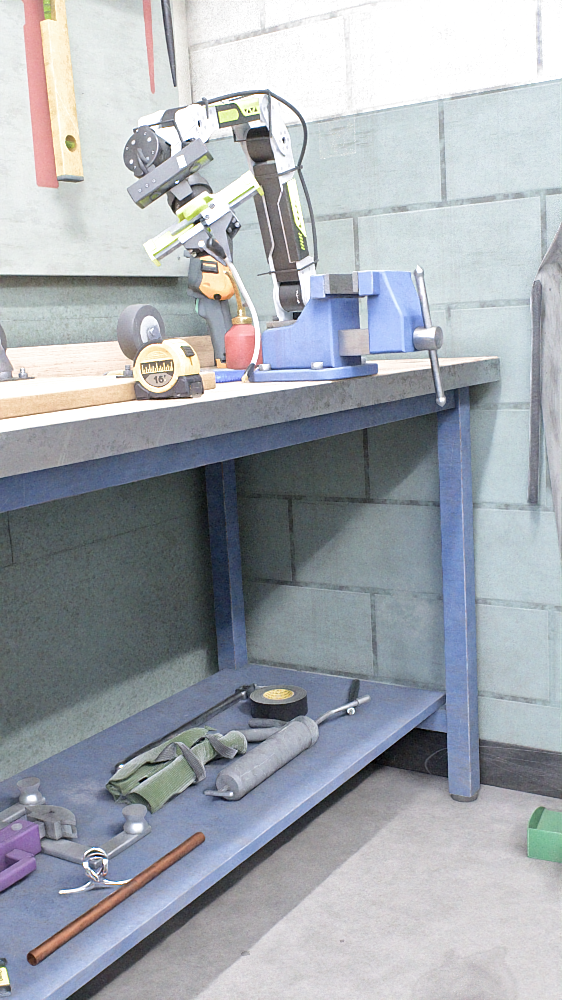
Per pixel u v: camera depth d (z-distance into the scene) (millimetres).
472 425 2135
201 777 1809
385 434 2244
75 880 1525
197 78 2348
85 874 1477
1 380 1545
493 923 1730
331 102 2183
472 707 2149
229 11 2276
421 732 2313
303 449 2360
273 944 1708
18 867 1499
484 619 2191
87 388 1238
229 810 1724
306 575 2412
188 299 2389
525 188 1997
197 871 1533
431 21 2040
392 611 2306
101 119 2076
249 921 1779
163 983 1620
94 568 2165
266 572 2471
